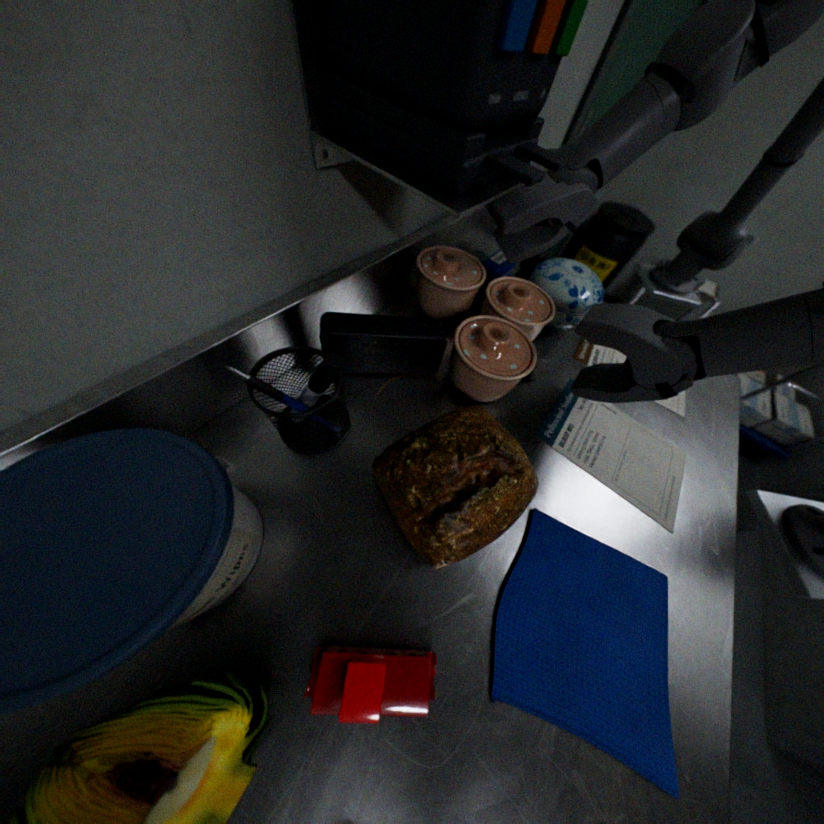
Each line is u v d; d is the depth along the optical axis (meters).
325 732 0.206
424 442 0.262
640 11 0.621
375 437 0.335
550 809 0.207
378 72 0.195
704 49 0.254
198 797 0.162
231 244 0.245
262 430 0.314
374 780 0.199
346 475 0.306
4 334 0.174
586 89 0.635
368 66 0.196
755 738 0.977
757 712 1.018
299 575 0.252
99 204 0.173
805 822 0.889
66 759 0.142
